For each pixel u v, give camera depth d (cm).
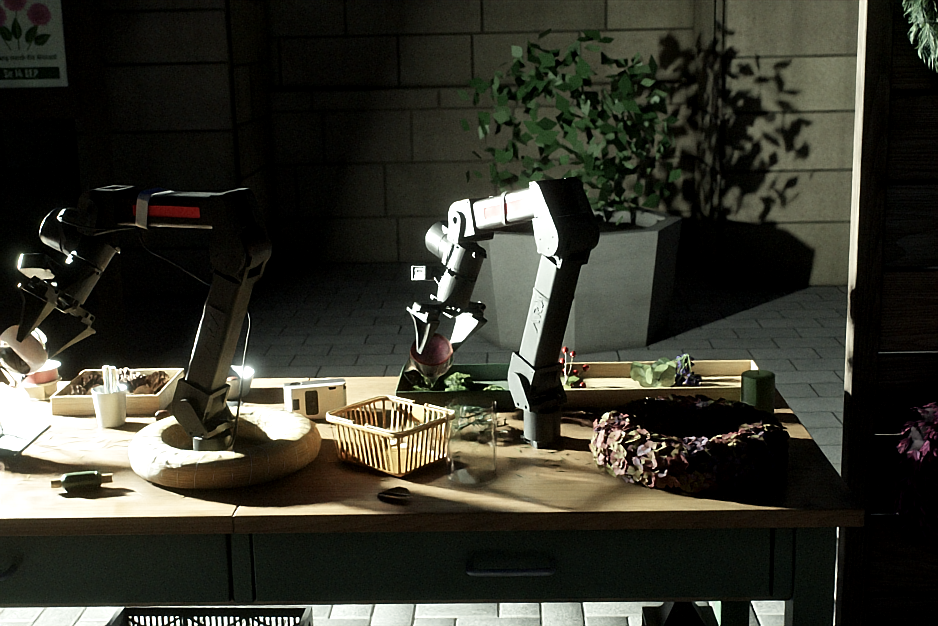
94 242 201.9
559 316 205.5
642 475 190.4
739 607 257.1
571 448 210.2
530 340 208.2
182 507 188.0
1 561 190.1
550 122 571.7
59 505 189.9
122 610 263.6
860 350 217.9
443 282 224.2
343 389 229.2
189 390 199.2
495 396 232.1
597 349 593.6
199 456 194.4
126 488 196.4
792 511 182.1
